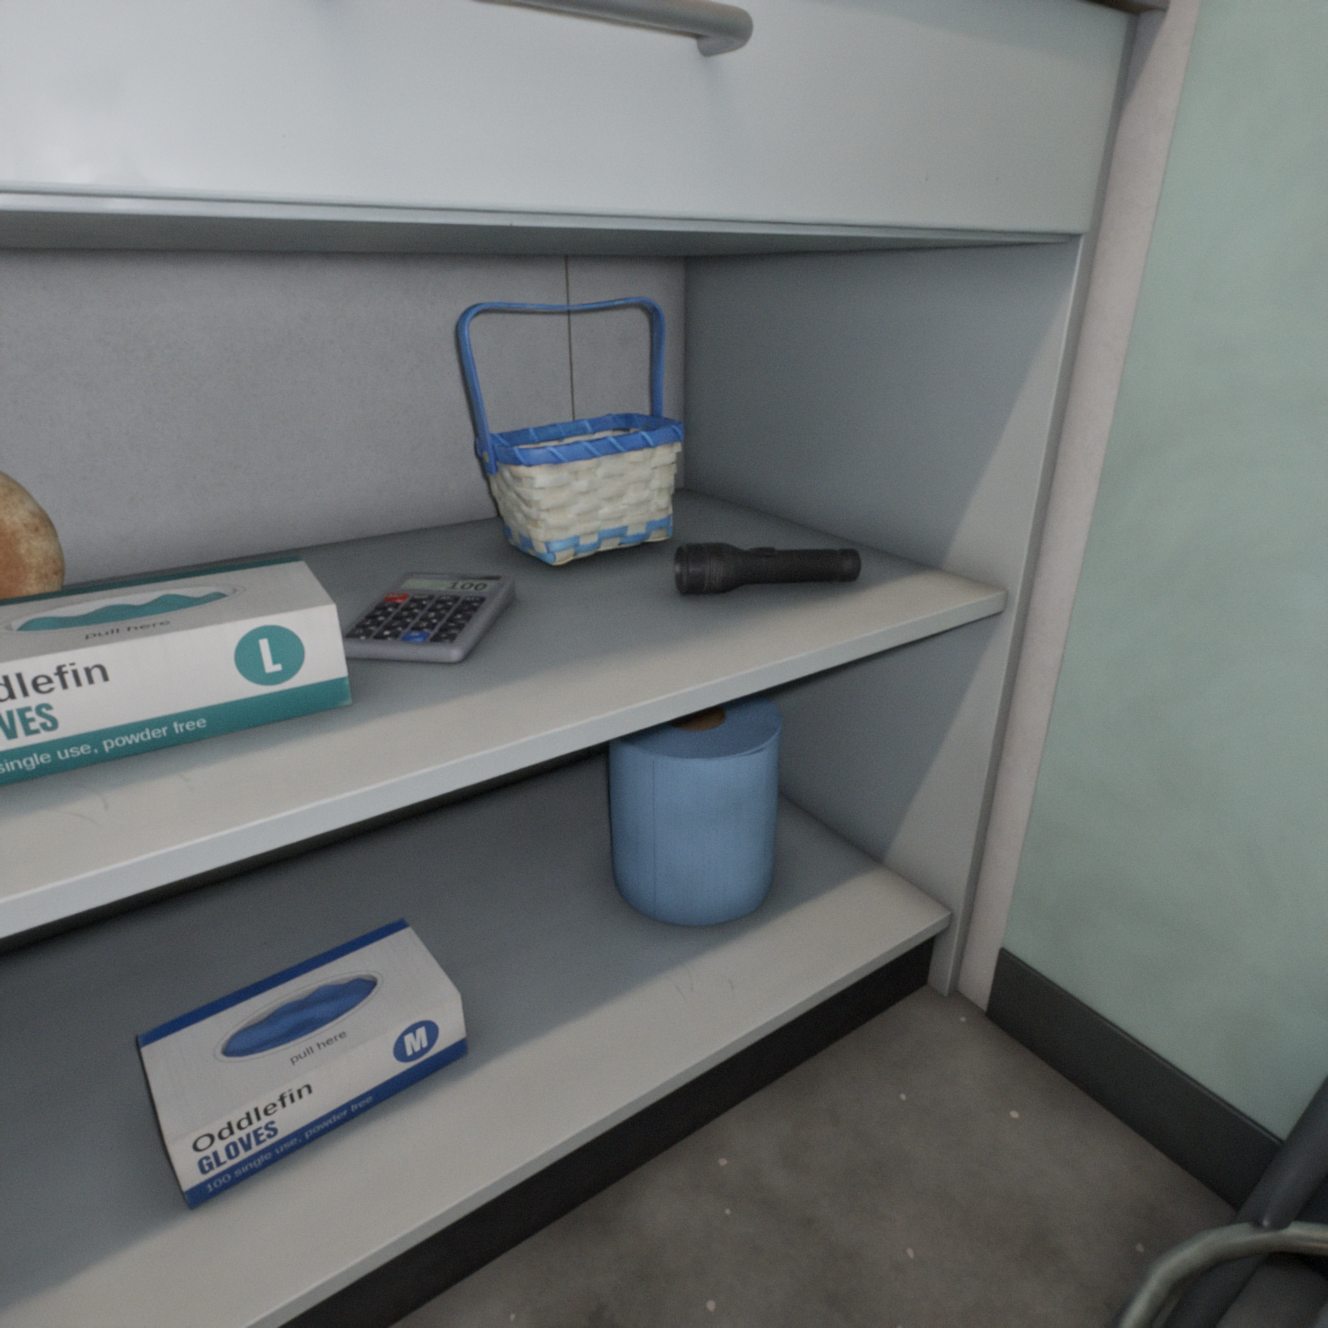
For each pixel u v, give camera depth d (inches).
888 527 33.34
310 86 12.82
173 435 30.77
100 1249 23.15
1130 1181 29.47
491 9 13.83
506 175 14.84
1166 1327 22.92
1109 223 24.76
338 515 35.00
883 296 30.94
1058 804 30.75
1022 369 27.14
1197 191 22.63
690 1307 25.91
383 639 24.30
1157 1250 27.38
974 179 21.05
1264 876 25.37
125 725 19.09
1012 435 27.98
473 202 14.69
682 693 22.43
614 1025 30.04
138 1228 23.66
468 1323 25.53
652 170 16.30
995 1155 30.36
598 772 45.39
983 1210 28.57
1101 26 21.70
